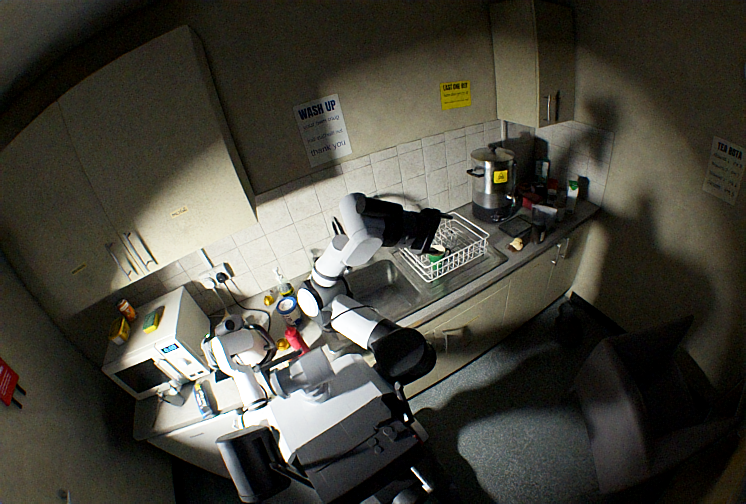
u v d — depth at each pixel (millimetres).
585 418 1078
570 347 1742
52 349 775
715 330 879
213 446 1004
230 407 922
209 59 831
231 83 923
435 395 1711
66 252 611
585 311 1945
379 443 420
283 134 1131
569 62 1217
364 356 1174
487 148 1474
